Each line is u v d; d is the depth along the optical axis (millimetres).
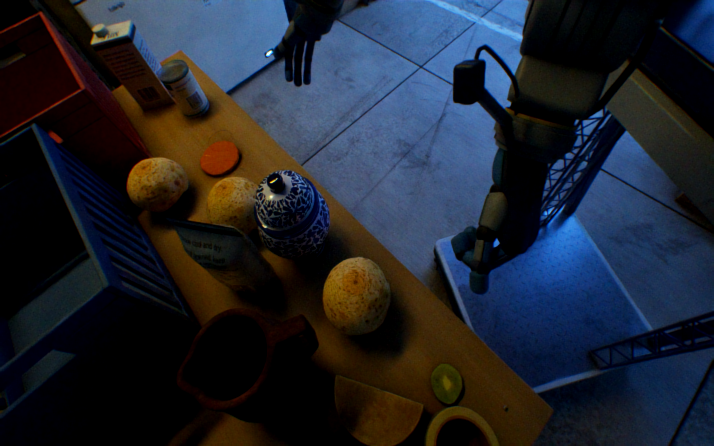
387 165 1777
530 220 276
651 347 1053
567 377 1043
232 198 570
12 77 776
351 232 620
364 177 1757
